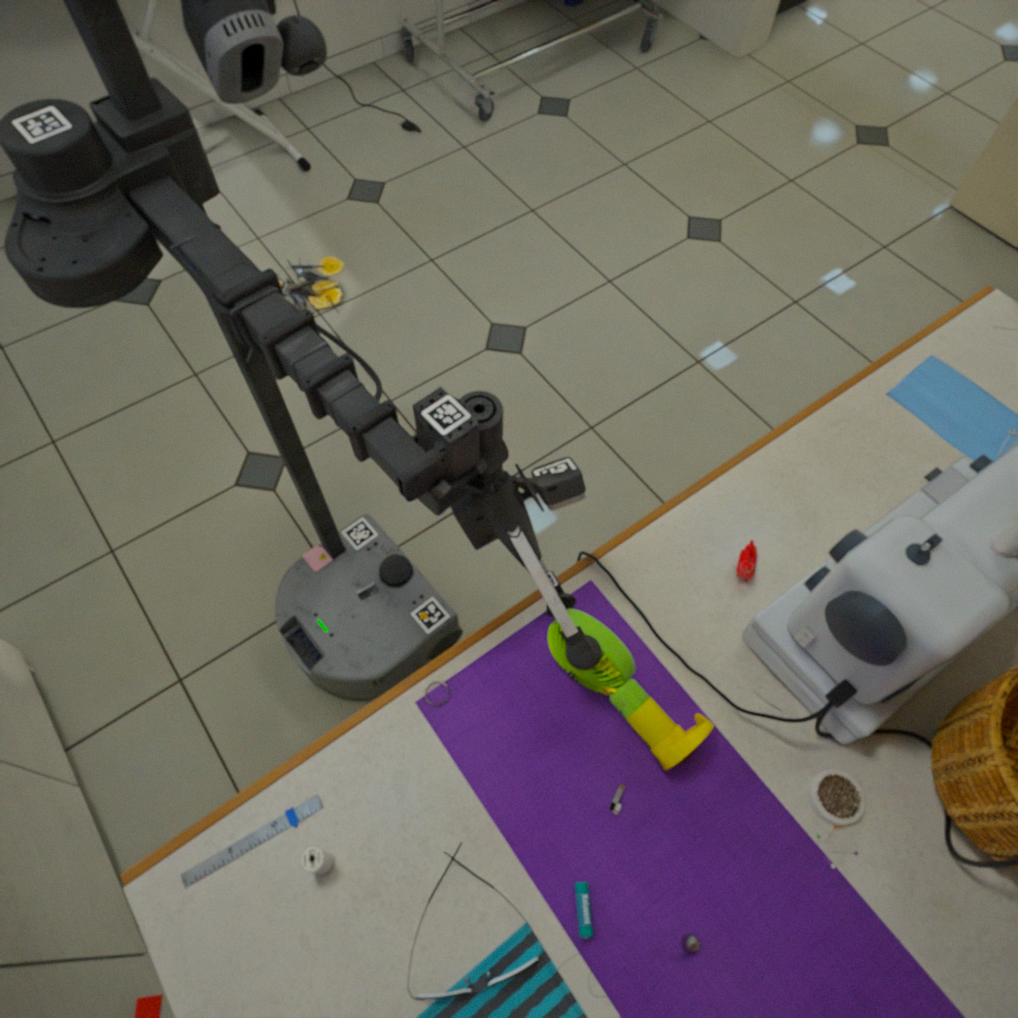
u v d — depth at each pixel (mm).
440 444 623
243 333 702
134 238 737
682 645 930
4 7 2118
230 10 609
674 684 904
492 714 884
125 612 1754
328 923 780
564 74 2831
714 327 2211
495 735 872
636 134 2658
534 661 917
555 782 847
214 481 1933
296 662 1583
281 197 2478
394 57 2874
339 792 842
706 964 763
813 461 1068
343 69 2805
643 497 1920
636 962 763
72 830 1348
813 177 2546
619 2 3073
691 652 926
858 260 2351
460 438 617
